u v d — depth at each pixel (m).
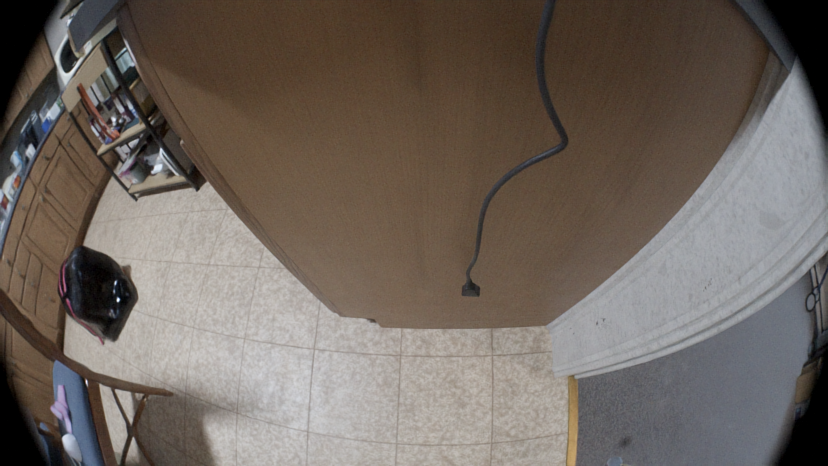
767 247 0.114
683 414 0.561
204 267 0.953
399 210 0.318
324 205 0.313
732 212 0.177
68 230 0.916
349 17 0.138
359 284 0.521
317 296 0.624
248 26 0.133
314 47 0.156
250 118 0.204
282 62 0.163
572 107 0.185
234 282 0.918
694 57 0.105
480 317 0.696
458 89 0.186
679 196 0.252
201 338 0.822
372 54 0.163
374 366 0.776
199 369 0.769
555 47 0.145
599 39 0.130
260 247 0.977
